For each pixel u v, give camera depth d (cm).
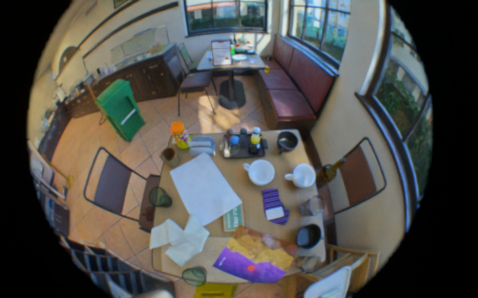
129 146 156.5
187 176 56.7
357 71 55.8
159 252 32.3
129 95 135.5
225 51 120.2
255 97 210.9
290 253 31.7
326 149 107.8
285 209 44.2
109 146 156.7
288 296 26.9
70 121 238.0
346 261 24.2
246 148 64.9
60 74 120.5
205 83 156.8
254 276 26.6
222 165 60.1
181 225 42.0
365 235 31.0
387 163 33.4
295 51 137.3
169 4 136.6
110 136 171.1
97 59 173.3
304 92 131.2
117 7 98.8
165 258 30.6
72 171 113.1
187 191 52.1
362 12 23.6
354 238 40.6
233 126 172.3
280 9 149.6
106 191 45.5
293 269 26.1
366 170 42.4
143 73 177.5
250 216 44.6
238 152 63.7
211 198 50.2
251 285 54.3
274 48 206.2
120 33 151.3
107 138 168.3
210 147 60.6
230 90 187.6
